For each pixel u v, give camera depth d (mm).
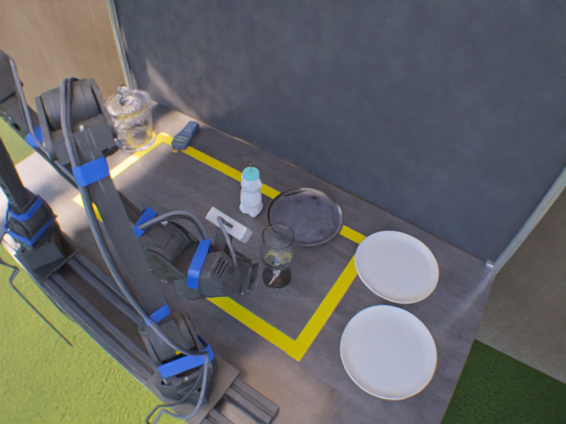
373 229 1051
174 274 615
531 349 1475
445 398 753
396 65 799
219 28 1013
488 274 963
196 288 630
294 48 922
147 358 753
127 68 1380
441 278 952
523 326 1418
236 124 1245
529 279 1255
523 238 845
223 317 866
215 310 876
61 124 403
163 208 1074
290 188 1142
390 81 834
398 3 706
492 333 1552
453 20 663
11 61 479
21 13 1911
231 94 1164
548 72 614
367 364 795
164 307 573
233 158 1221
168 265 598
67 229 1011
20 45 2168
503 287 1351
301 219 1054
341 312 884
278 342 831
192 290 648
